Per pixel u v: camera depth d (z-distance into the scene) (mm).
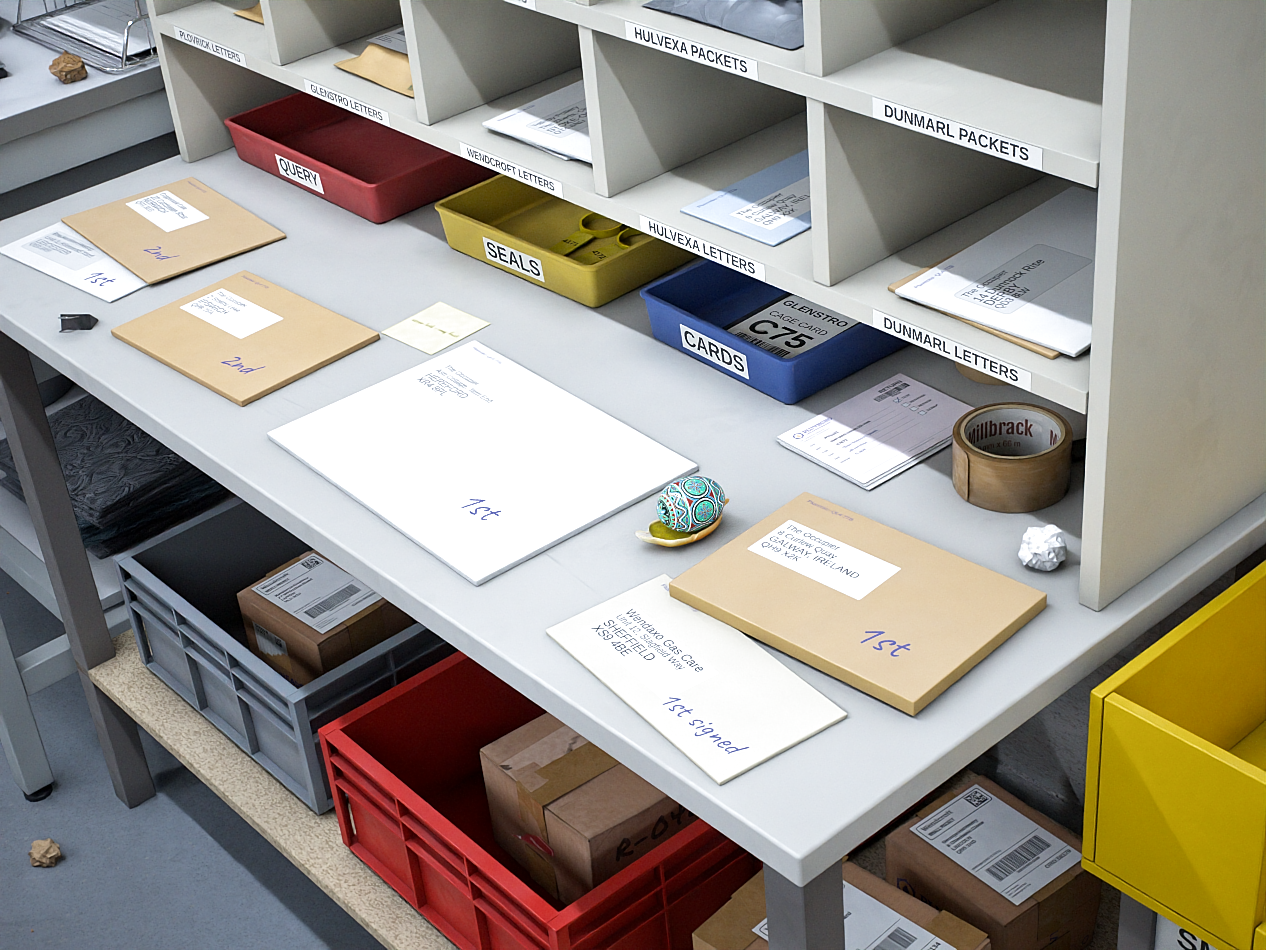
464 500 1599
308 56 2026
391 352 1840
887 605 1414
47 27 2434
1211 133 1276
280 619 2239
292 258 2035
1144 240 1269
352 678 2101
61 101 2214
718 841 1854
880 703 1345
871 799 1264
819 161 1435
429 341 1851
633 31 1535
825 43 1384
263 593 2283
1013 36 1432
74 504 2625
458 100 1846
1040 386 1354
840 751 1306
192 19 2161
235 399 1778
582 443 1659
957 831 1869
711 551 1517
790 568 1463
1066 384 1336
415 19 1780
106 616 2558
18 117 2187
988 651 1374
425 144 2256
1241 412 1445
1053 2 1485
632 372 1768
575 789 1931
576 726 1384
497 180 2043
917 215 1527
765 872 1326
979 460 1512
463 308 1904
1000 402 1668
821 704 1343
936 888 1834
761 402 1703
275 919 2340
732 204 1622
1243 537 1477
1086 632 1391
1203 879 1359
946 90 1355
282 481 1661
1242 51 1265
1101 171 1235
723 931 1716
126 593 2324
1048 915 1803
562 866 1937
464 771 2146
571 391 1748
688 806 1307
